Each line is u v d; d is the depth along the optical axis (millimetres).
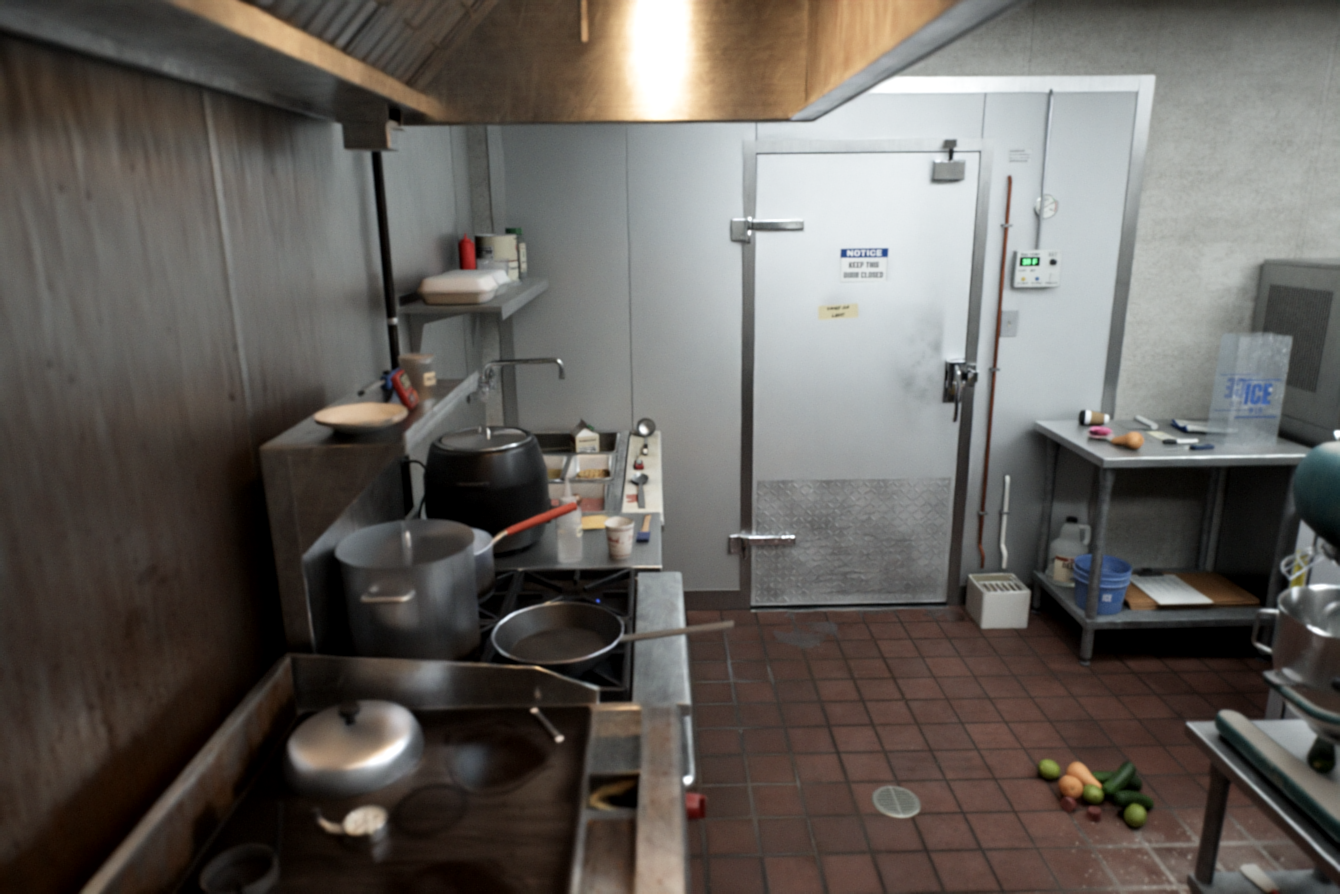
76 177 1119
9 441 996
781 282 3649
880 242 3616
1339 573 2715
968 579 3949
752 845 2526
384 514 1986
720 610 4013
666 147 3503
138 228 1251
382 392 1913
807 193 3560
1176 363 3774
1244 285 3694
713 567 3969
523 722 1518
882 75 1372
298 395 1800
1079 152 3542
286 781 1356
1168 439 3387
